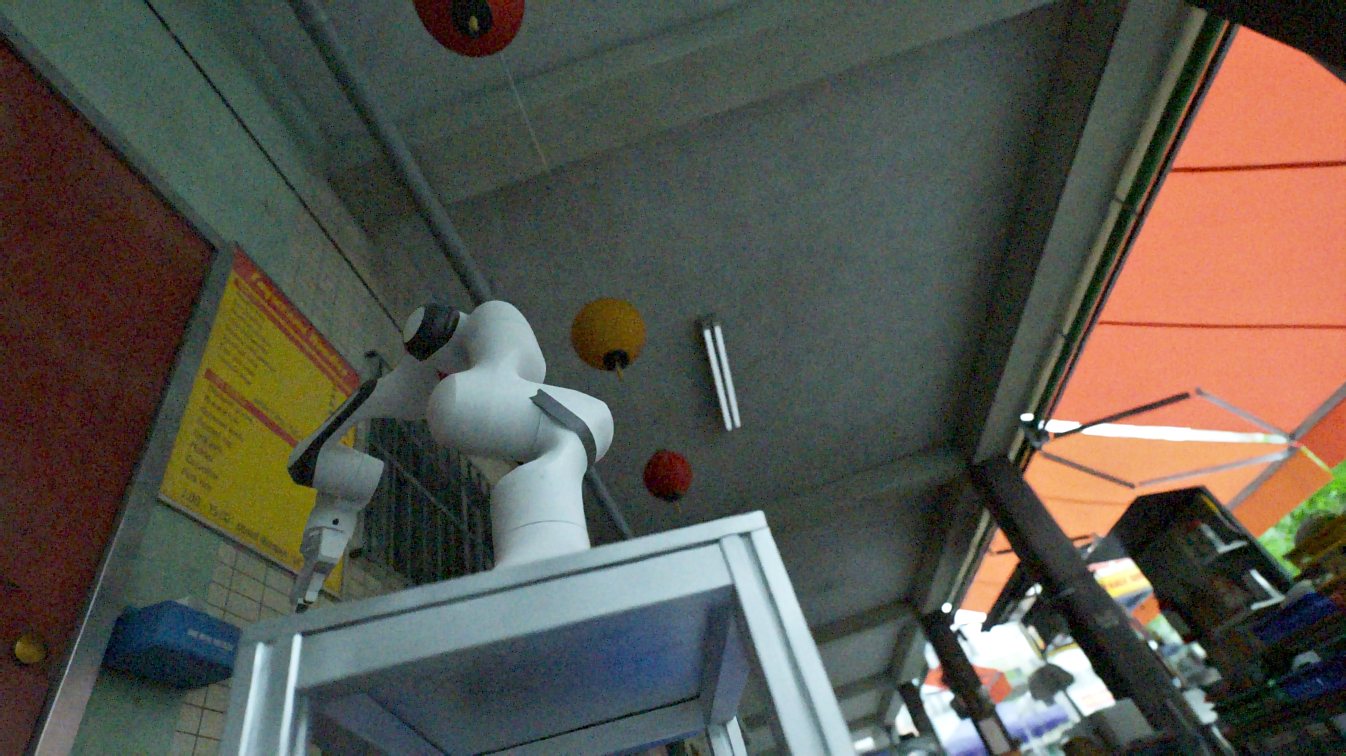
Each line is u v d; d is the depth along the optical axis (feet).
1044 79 11.049
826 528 22.931
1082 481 19.854
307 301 6.954
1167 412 16.522
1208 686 13.299
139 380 4.236
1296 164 10.936
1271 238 12.088
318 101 8.526
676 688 2.521
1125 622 16.019
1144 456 18.211
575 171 10.221
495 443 2.625
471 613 1.484
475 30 4.892
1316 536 7.807
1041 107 11.477
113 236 4.404
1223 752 12.733
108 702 3.477
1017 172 12.504
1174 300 13.701
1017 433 19.067
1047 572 17.193
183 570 4.220
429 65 8.532
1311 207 11.456
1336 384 14.632
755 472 18.713
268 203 6.818
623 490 17.685
